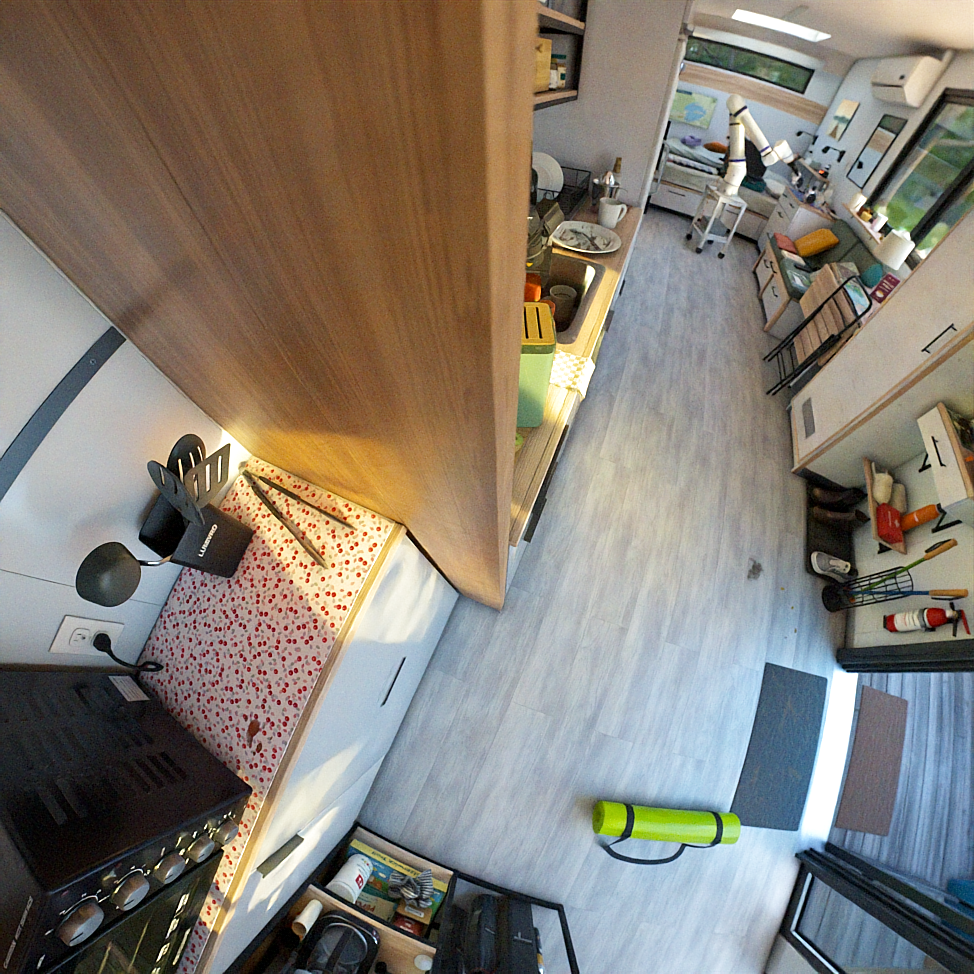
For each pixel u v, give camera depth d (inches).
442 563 30.98
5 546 8.68
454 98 2.28
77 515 12.24
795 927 26.36
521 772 43.70
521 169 3.58
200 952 9.25
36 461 9.58
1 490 8.17
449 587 45.87
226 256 5.33
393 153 2.98
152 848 7.27
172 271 6.25
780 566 55.99
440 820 40.33
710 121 103.64
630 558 57.72
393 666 32.63
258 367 9.70
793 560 56.35
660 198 117.55
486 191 3.19
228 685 17.31
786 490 62.88
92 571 10.01
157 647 17.93
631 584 55.81
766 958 25.53
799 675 46.95
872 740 39.65
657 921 31.27
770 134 95.95
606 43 25.03
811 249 75.31
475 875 36.34
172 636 18.36
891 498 44.37
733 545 58.14
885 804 33.84
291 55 1.97
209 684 17.22
